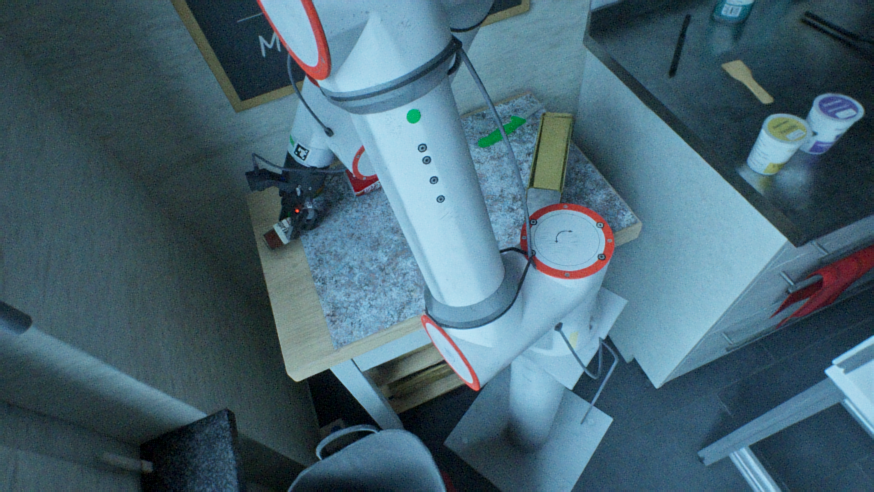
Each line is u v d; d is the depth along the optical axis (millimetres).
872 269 1273
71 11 699
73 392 638
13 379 574
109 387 659
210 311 1030
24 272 541
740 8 1010
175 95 848
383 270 889
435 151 405
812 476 1341
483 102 1134
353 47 330
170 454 800
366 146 417
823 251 821
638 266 1261
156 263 870
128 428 763
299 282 900
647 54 1014
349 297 866
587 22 1059
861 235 945
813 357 1512
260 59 844
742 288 924
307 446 1330
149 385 695
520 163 993
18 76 682
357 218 963
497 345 563
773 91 914
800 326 1569
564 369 732
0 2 662
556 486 1389
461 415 1540
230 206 1086
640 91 980
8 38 696
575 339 717
